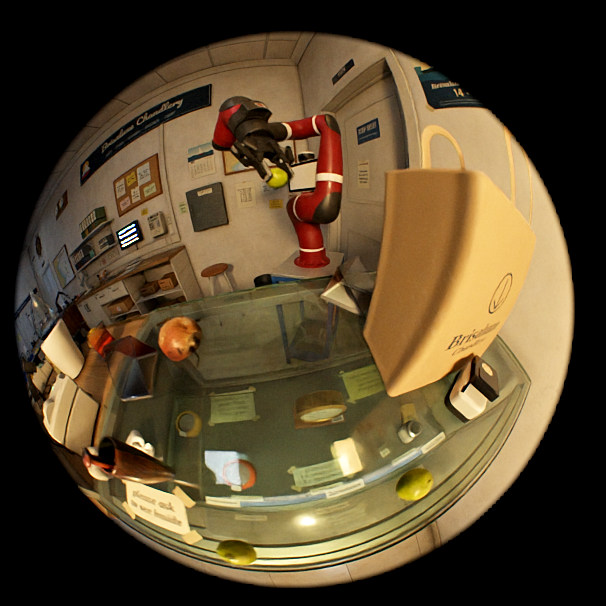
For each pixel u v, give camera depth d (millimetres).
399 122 336
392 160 545
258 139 204
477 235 58
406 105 180
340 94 421
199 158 1100
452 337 121
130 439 110
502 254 62
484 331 129
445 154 218
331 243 1498
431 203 90
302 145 1241
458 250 77
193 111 657
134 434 120
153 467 79
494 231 52
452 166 224
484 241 58
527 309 121
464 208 59
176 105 485
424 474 75
